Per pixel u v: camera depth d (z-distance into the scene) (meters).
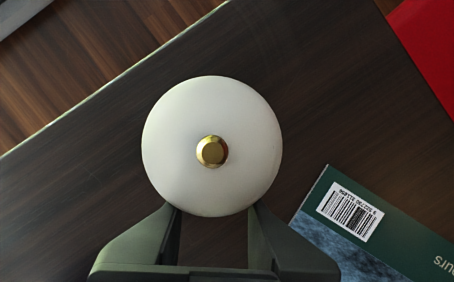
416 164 0.433
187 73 0.424
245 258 0.434
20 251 0.428
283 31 0.424
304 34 0.425
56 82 1.151
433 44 0.687
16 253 0.428
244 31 0.423
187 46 0.422
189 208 0.230
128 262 0.185
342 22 0.425
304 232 0.429
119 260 0.186
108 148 0.425
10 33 1.141
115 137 0.425
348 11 0.424
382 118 0.430
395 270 0.433
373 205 0.429
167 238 0.206
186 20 1.151
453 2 0.685
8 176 0.424
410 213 0.436
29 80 1.149
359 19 0.425
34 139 0.423
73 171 0.426
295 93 0.427
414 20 0.685
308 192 0.432
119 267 0.182
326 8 0.424
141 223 0.217
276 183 0.431
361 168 0.432
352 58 0.427
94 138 0.425
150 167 0.228
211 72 0.424
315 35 0.425
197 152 0.209
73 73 1.151
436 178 0.435
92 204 0.428
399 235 0.432
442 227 0.437
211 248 0.433
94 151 0.425
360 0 0.424
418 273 0.434
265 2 0.422
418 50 0.687
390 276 0.434
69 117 0.423
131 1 1.146
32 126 1.155
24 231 0.427
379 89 0.429
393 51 0.427
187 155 0.220
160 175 0.226
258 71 0.425
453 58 0.687
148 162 0.229
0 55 1.144
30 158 0.424
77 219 0.428
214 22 0.422
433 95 0.431
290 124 0.429
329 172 0.426
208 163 0.207
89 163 0.426
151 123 0.228
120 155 0.426
